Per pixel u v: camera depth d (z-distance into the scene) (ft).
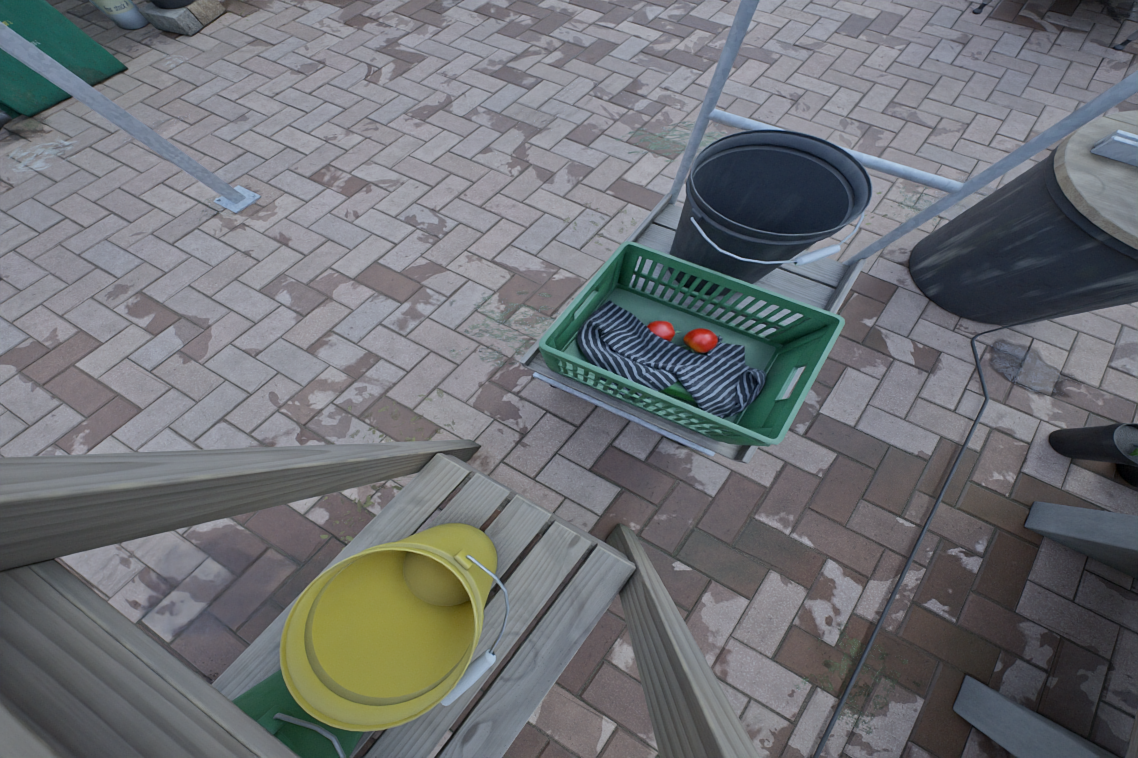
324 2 4.863
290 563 2.505
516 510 1.785
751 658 2.313
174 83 4.284
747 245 1.564
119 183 3.727
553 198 3.647
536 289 3.279
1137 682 2.263
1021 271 2.526
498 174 3.762
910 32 4.587
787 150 1.704
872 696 2.243
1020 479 2.692
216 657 2.319
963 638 2.346
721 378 1.952
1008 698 2.166
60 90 4.091
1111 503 2.630
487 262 3.377
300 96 4.189
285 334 3.128
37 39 3.782
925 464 2.732
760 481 2.688
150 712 0.466
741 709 2.224
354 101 4.159
